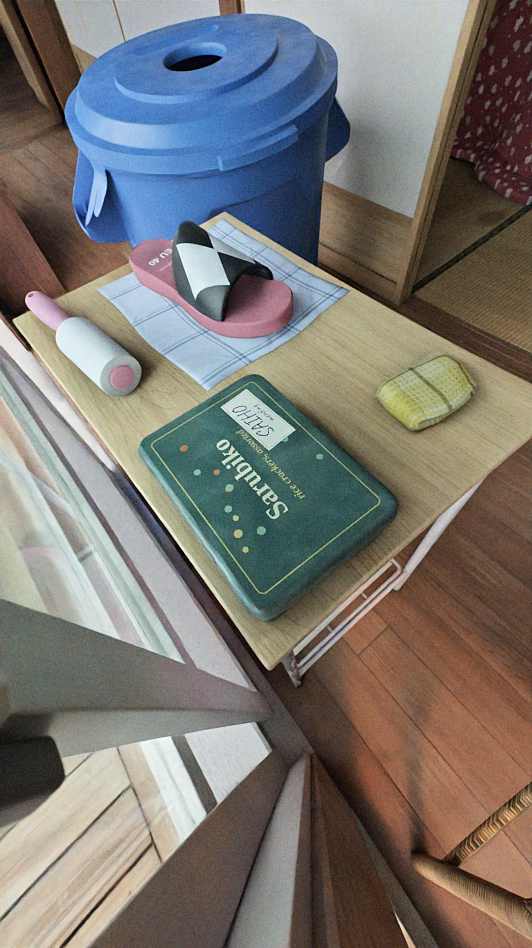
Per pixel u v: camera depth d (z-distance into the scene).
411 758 0.824
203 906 0.220
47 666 0.135
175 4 1.651
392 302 1.553
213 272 0.470
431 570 1.005
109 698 0.162
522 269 1.553
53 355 0.521
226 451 0.341
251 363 0.475
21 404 0.537
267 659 0.303
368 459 0.386
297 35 0.883
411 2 1.045
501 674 0.881
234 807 0.356
